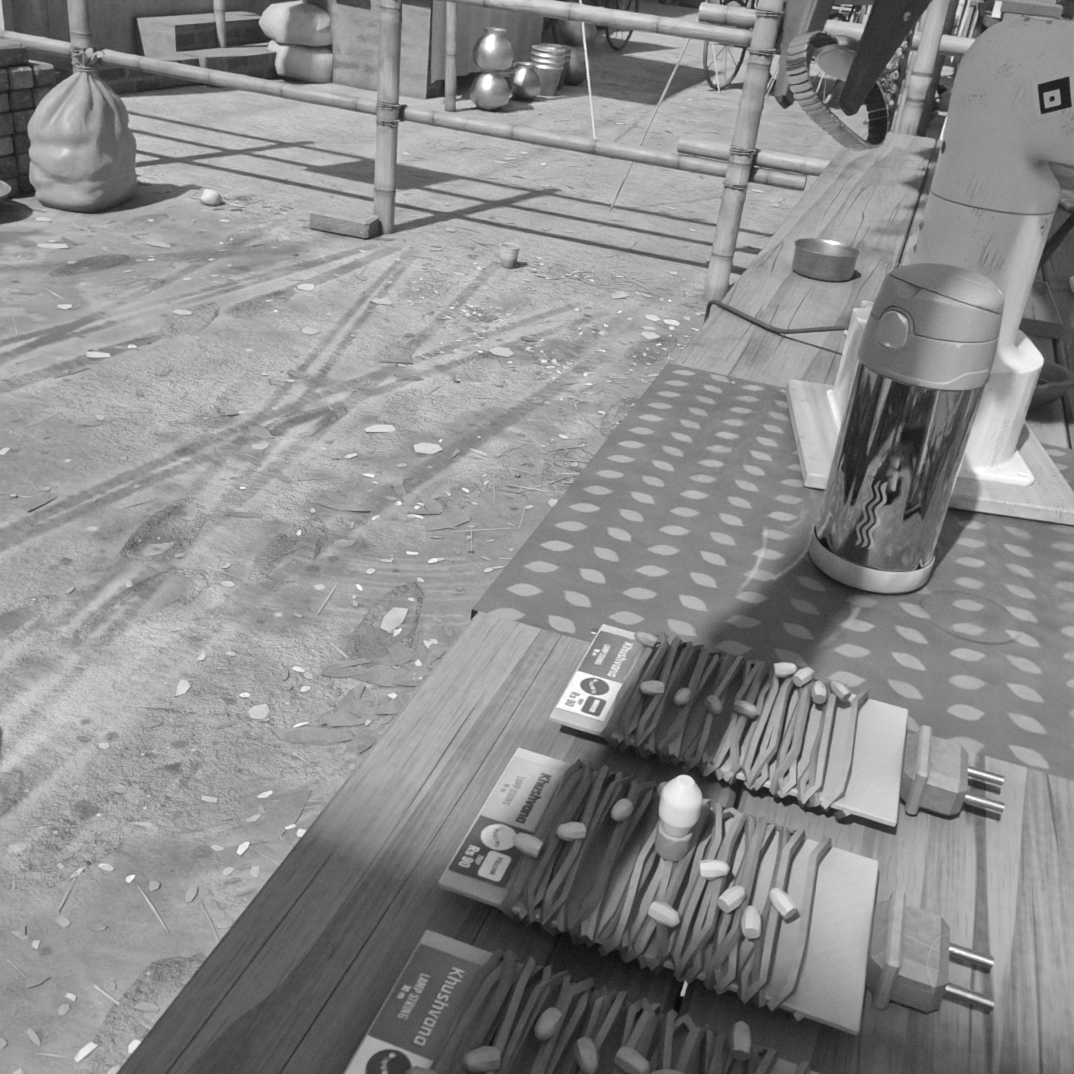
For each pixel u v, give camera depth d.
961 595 0.686
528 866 0.424
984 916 0.460
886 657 0.617
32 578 2.081
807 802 0.492
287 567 2.205
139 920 1.443
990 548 0.745
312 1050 0.375
